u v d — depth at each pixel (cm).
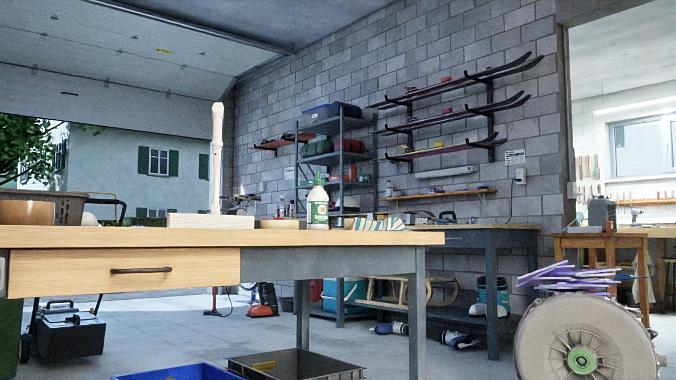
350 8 511.5
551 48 368.3
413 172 465.7
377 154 504.1
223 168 719.9
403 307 398.6
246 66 647.1
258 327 443.9
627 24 429.4
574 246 329.9
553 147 362.7
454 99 434.1
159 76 649.8
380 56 509.2
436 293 436.7
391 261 155.8
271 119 664.8
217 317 500.9
